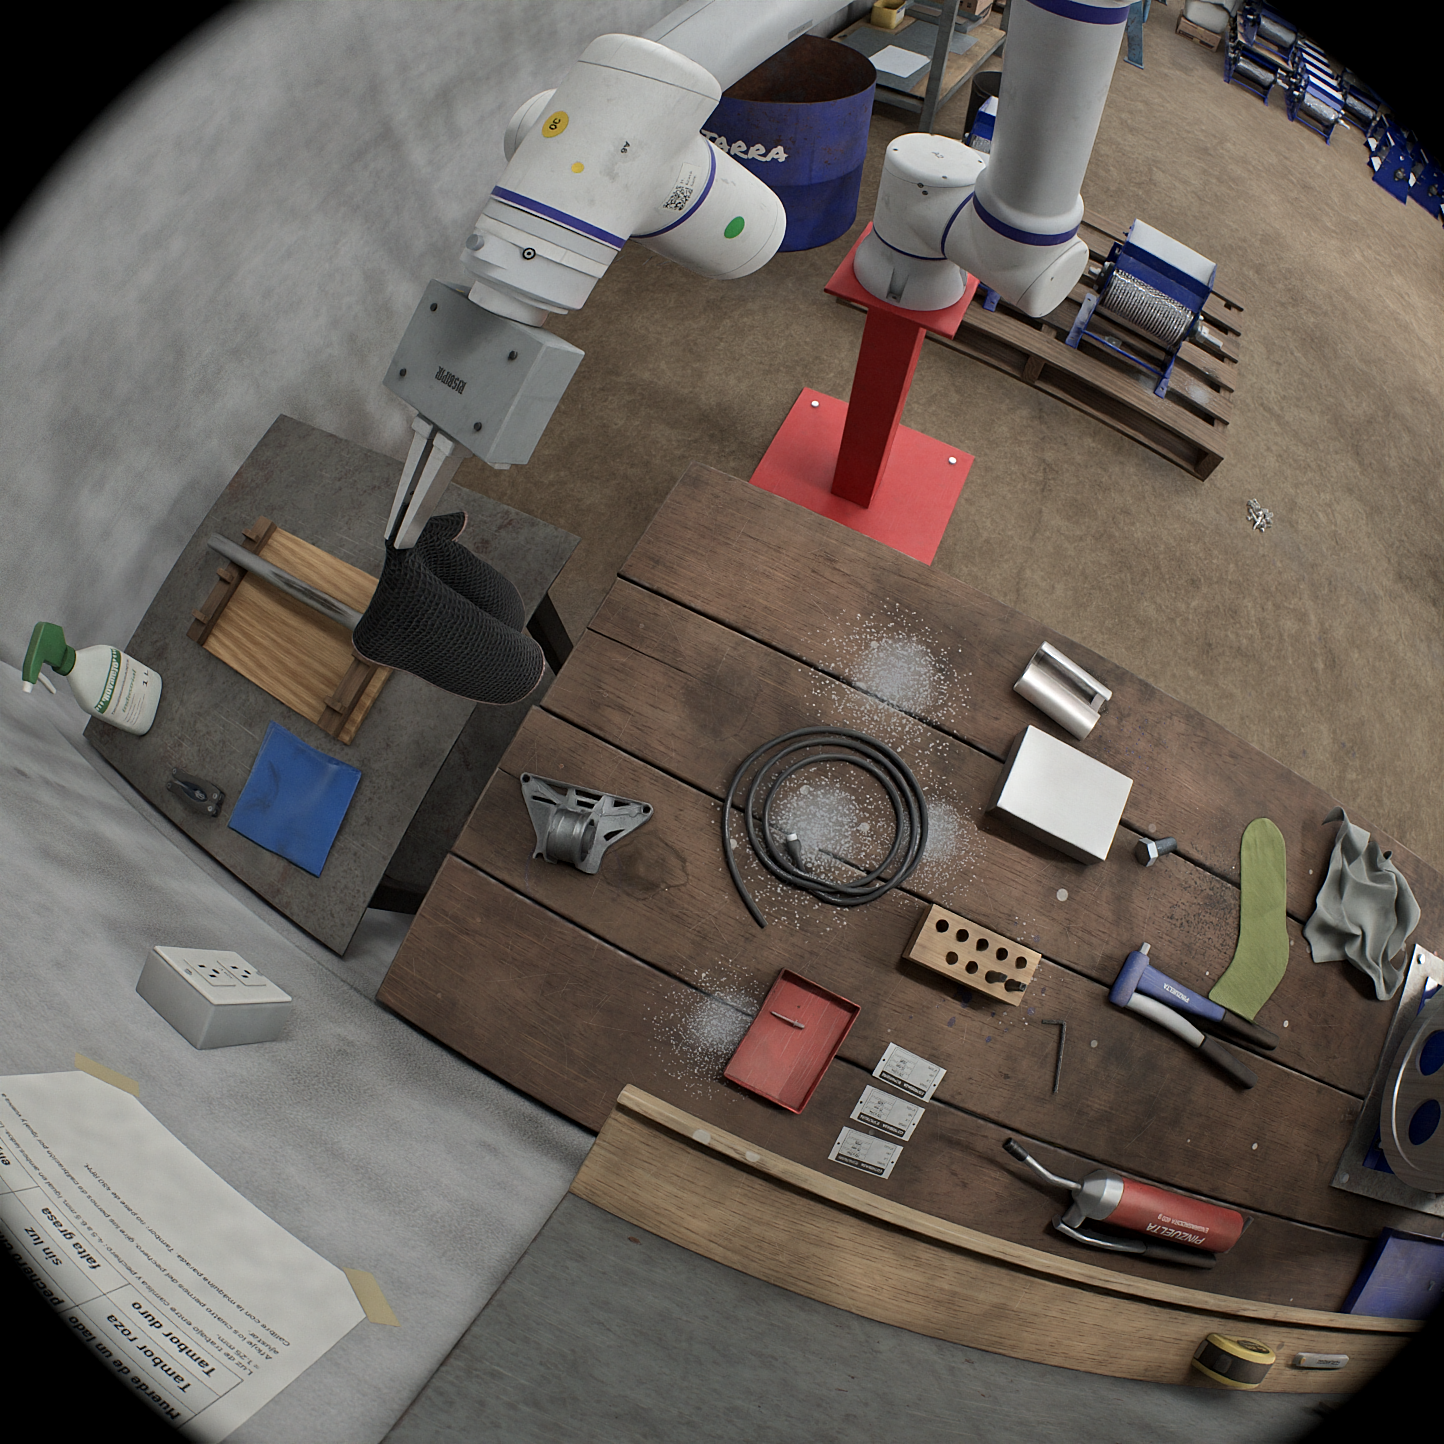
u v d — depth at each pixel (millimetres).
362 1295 294
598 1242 462
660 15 1605
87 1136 253
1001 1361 476
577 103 368
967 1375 433
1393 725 1847
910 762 886
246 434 1346
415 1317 302
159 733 958
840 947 834
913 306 1204
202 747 954
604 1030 806
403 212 1380
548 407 495
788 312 2130
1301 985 819
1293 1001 814
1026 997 821
